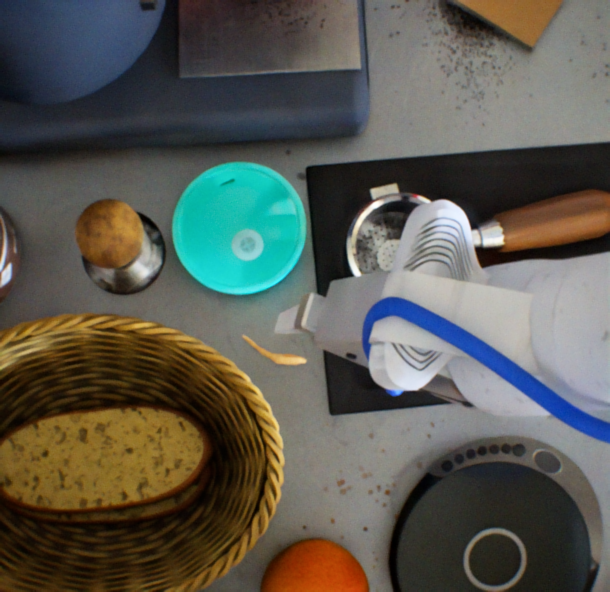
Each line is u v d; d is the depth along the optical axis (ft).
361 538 2.502
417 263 1.754
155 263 2.568
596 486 2.516
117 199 2.629
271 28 2.510
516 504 2.427
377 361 1.743
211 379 2.411
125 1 2.292
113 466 2.420
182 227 2.548
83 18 2.197
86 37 2.274
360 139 2.649
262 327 2.579
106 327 2.375
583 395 1.626
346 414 2.547
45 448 2.427
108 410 2.444
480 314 1.696
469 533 2.418
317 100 2.490
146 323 2.370
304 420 2.545
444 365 1.842
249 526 2.320
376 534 2.503
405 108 2.661
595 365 1.538
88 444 2.428
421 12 2.700
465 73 2.673
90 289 2.595
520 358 1.657
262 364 2.566
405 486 2.520
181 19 2.515
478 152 2.623
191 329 2.579
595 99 2.663
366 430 2.541
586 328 1.558
